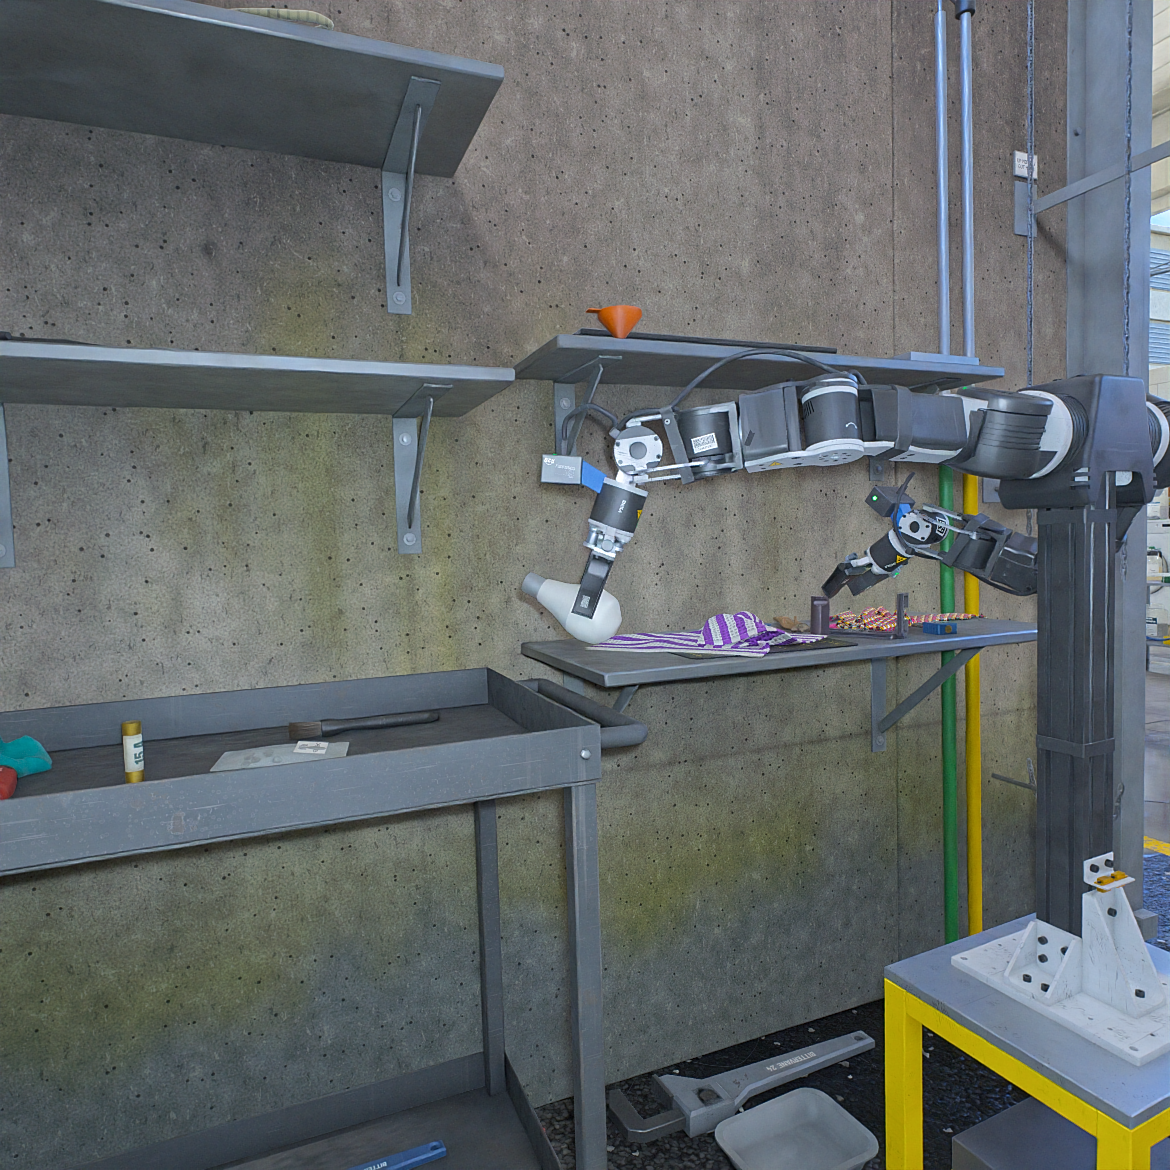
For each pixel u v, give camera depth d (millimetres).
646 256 1490
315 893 1312
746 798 1628
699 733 1579
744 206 1566
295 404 1199
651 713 1536
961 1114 1438
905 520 1273
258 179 1233
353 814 772
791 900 1683
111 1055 1209
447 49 1334
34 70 1008
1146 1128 803
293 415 1267
